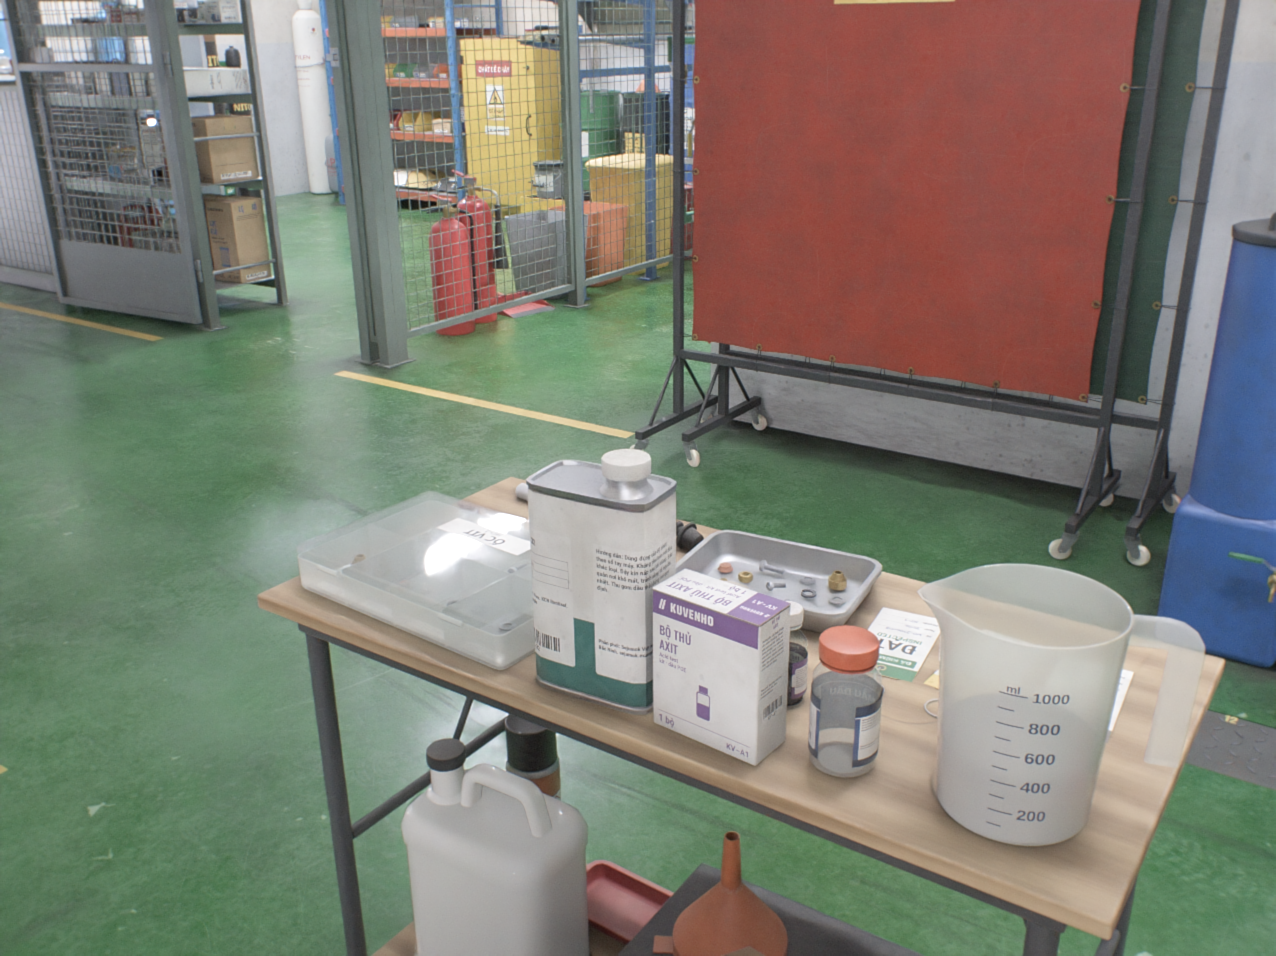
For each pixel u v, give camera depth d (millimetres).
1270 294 2042
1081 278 2682
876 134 2852
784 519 2950
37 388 4103
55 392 4055
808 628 1045
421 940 1271
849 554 1134
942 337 2914
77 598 2579
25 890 1703
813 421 3537
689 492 3127
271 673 2270
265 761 1997
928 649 1014
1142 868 1723
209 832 1822
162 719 2122
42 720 2123
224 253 5169
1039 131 2636
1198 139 2717
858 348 3056
